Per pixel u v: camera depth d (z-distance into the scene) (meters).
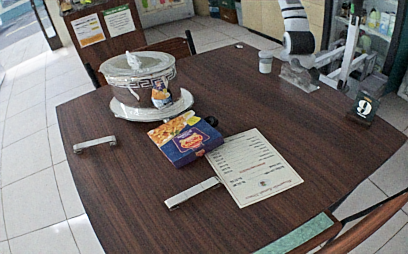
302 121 0.670
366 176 0.514
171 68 0.618
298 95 0.754
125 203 0.535
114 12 1.786
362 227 0.420
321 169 0.549
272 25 2.371
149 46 0.976
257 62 0.919
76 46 1.846
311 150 0.594
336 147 0.591
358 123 0.632
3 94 2.549
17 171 1.569
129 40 2.051
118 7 1.768
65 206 1.333
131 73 0.598
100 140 0.657
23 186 1.460
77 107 0.828
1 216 1.264
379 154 0.554
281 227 0.459
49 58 3.112
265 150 0.608
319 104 0.715
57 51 3.269
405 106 1.675
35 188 1.444
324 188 0.511
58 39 3.230
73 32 1.741
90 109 0.809
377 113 1.651
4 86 2.728
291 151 0.599
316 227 0.705
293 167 0.564
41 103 2.212
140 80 0.607
